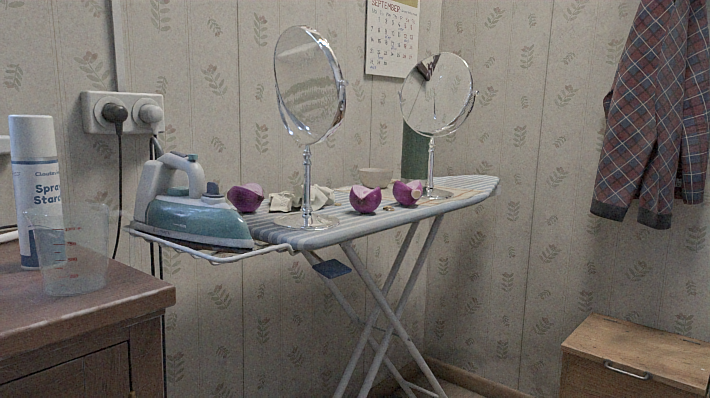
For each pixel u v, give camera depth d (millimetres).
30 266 667
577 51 1593
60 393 553
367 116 1617
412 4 1709
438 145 1948
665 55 1303
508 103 1752
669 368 1299
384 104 1679
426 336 2096
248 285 1324
